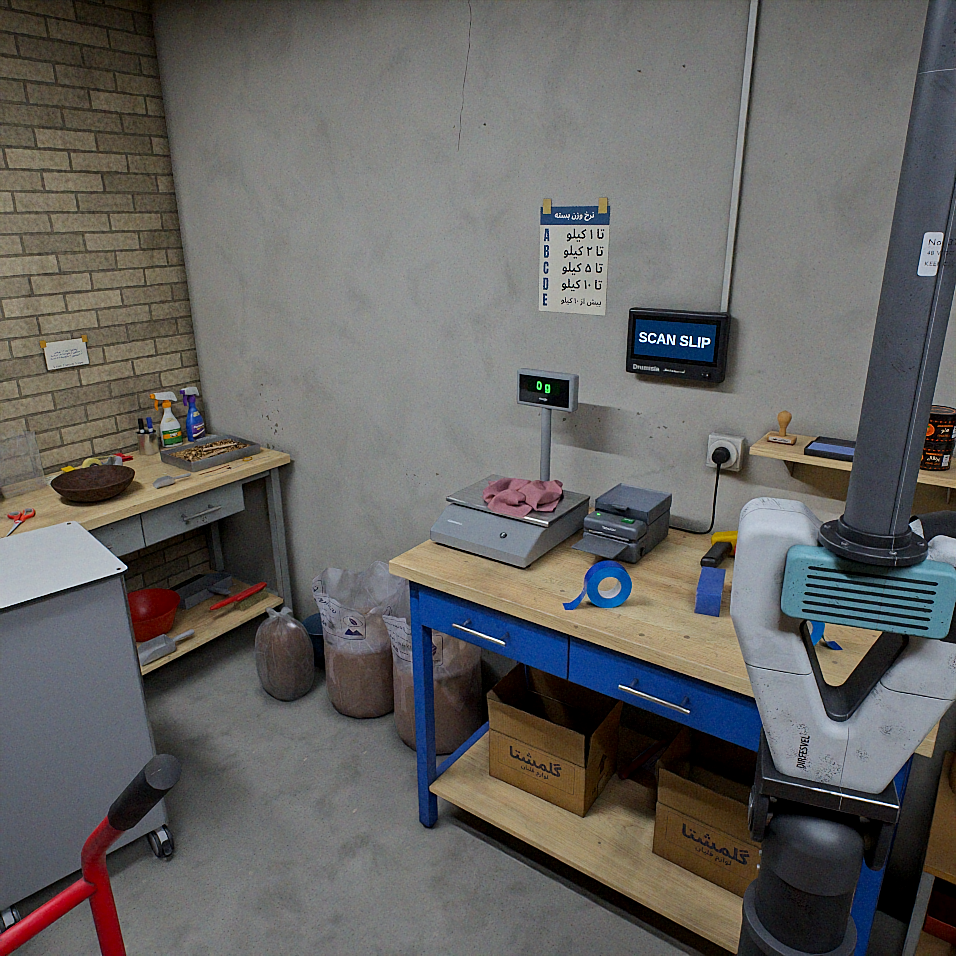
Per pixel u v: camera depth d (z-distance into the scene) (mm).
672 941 1841
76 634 1803
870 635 1546
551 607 1668
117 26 2673
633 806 2045
